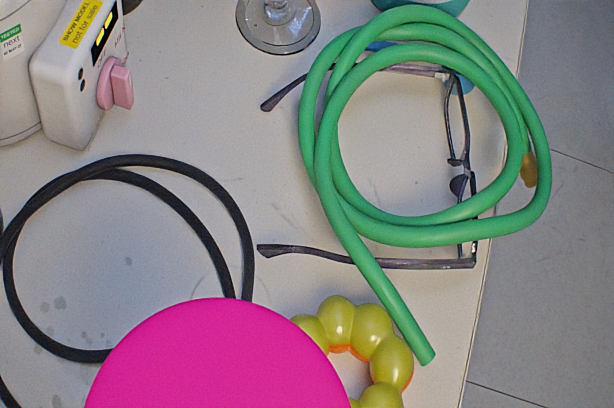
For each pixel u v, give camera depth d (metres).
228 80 0.652
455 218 0.555
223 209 0.598
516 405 1.504
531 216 0.570
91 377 0.534
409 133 0.638
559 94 1.855
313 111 0.606
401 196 0.611
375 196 0.610
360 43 0.619
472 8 0.704
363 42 0.620
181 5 0.687
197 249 0.582
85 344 0.544
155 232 0.587
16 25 0.531
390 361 0.517
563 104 1.842
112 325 0.552
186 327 0.350
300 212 0.601
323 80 0.657
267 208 0.601
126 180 0.599
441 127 0.642
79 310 0.555
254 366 0.344
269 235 0.591
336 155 0.604
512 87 0.651
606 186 1.744
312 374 0.343
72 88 0.556
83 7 0.576
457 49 0.629
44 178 0.602
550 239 1.674
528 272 1.636
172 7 0.685
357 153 0.627
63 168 0.607
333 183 0.613
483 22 0.697
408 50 0.622
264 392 0.339
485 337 1.566
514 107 0.634
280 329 0.352
